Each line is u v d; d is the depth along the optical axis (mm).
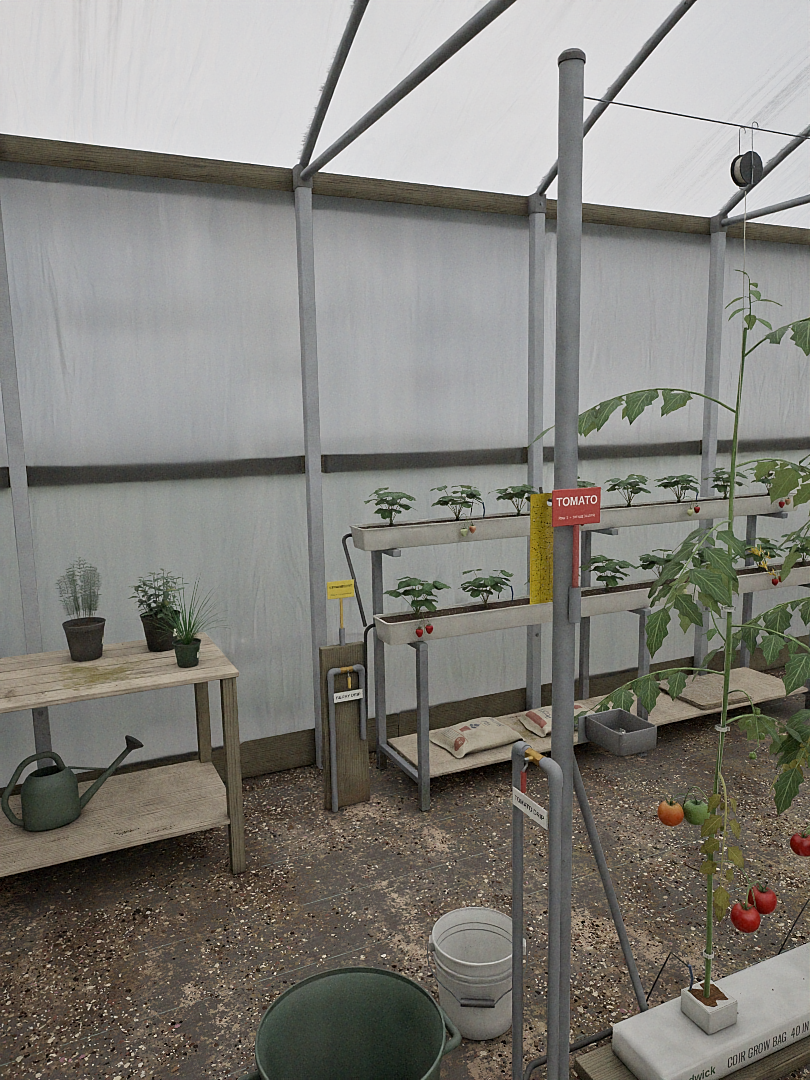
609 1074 2014
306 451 3654
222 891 2887
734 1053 1993
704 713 4120
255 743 3774
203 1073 2089
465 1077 2060
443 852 3117
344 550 3543
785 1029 2066
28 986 2423
